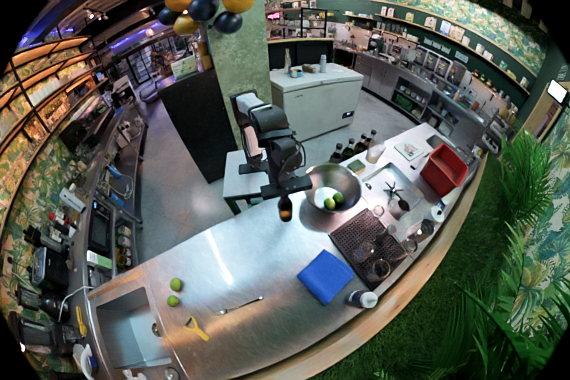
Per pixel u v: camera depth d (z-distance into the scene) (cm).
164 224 161.9
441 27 115.3
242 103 47.2
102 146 122.4
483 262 33.1
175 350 40.4
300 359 40.7
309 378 23.9
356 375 23.1
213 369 38.2
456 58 141.3
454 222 56.9
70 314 30.5
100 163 106.7
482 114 153.6
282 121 38.0
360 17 240.5
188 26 64.4
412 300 33.7
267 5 441.5
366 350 26.6
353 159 91.1
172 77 104.2
